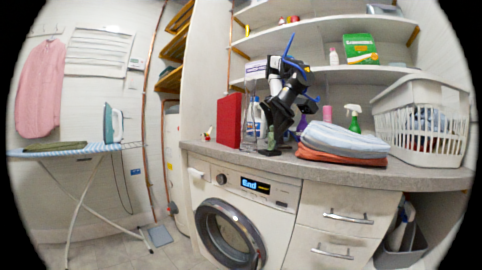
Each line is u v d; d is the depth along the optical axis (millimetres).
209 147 517
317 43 755
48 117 285
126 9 626
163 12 933
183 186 704
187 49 650
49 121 296
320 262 281
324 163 307
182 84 662
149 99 1036
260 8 784
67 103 447
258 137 879
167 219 1141
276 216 408
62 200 359
